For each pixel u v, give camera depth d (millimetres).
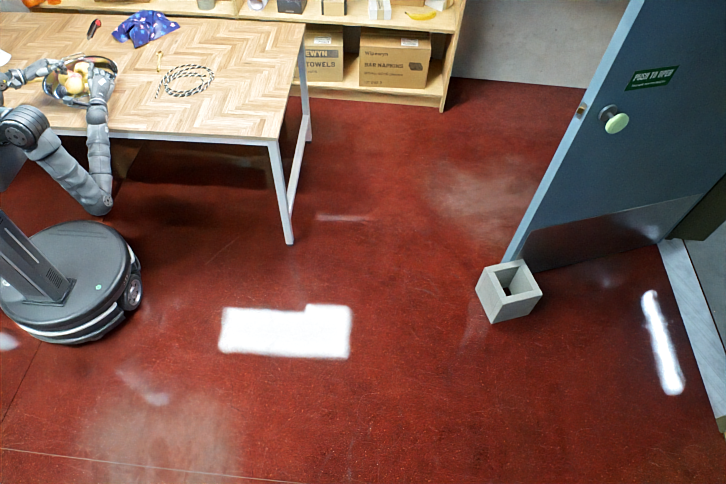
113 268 1903
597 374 1975
